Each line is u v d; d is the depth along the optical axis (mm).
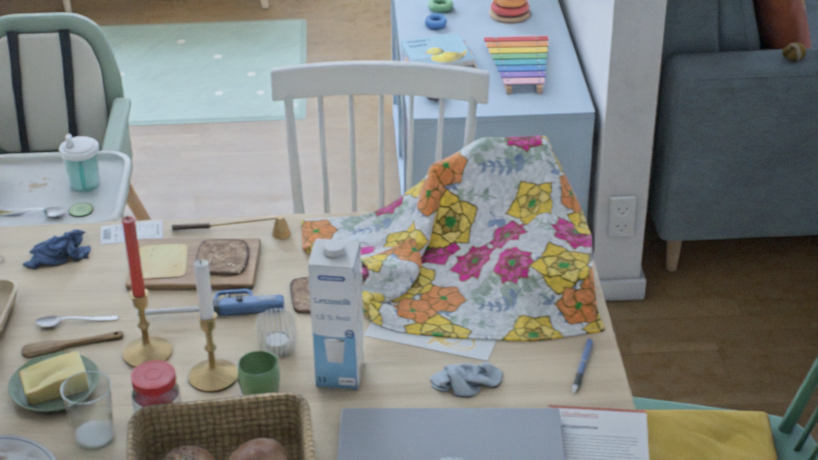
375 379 2253
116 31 4920
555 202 2493
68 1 5016
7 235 2595
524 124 3381
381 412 2155
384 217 2606
